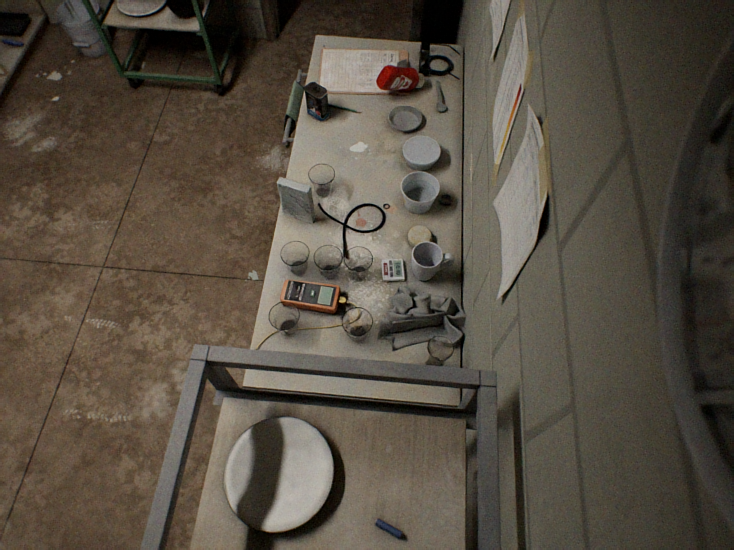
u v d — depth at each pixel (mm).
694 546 348
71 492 2012
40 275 2453
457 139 1745
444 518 824
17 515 1972
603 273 530
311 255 1526
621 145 516
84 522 1964
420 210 1577
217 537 807
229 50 3001
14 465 2056
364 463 861
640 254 456
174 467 716
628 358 462
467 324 1355
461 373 784
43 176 2726
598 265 545
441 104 1808
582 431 549
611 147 537
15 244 2530
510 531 791
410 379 781
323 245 1543
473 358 1222
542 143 783
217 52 3189
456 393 1339
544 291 723
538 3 891
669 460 385
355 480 849
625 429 456
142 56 3164
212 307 2387
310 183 1650
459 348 1397
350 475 852
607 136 550
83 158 2786
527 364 776
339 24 3327
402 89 1816
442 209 1610
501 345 957
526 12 973
